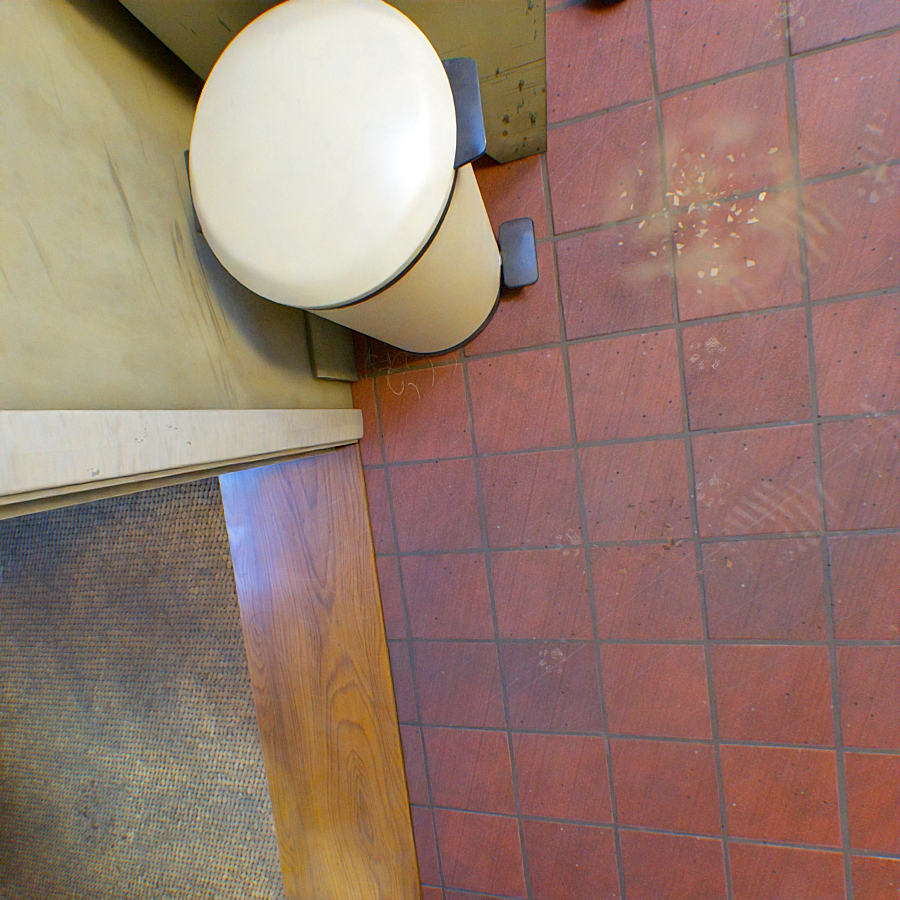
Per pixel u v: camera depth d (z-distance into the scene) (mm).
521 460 683
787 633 614
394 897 810
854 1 533
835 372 573
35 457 269
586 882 721
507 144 604
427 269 380
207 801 905
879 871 613
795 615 609
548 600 693
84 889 1023
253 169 326
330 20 311
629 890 704
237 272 365
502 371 677
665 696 663
